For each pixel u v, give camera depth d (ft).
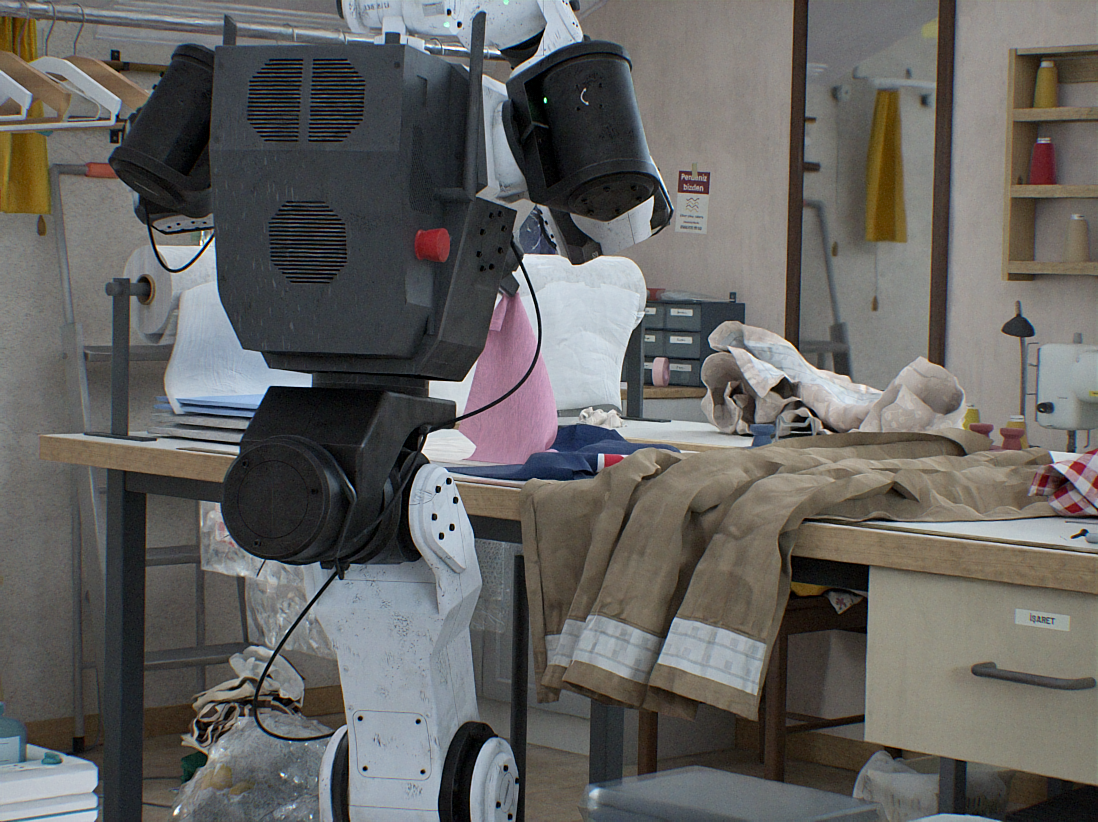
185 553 19.829
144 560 11.794
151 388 20.497
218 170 8.241
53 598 19.997
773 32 20.342
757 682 8.405
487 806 8.990
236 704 18.171
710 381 12.980
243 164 8.206
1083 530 8.246
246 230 8.251
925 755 19.383
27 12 12.850
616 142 8.269
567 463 9.922
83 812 17.042
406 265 8.105
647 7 21.321
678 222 21.126
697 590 8.520
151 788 18.666
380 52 8.052
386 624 8.816
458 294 8.418
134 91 12.755
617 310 13.441
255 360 11.949
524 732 15.450
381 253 8.107
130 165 8.775
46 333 19.819
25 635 19.847
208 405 11.682
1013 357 18.765
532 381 10.627
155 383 20.519
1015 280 18.470
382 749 8.991
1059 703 7.866
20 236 19.616
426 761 8.939
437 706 8.891
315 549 8.060
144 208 9.611
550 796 18.692
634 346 13.832
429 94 8.219
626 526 8.854
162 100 8.831
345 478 8.080
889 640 8.334
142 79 20.273
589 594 8.970
